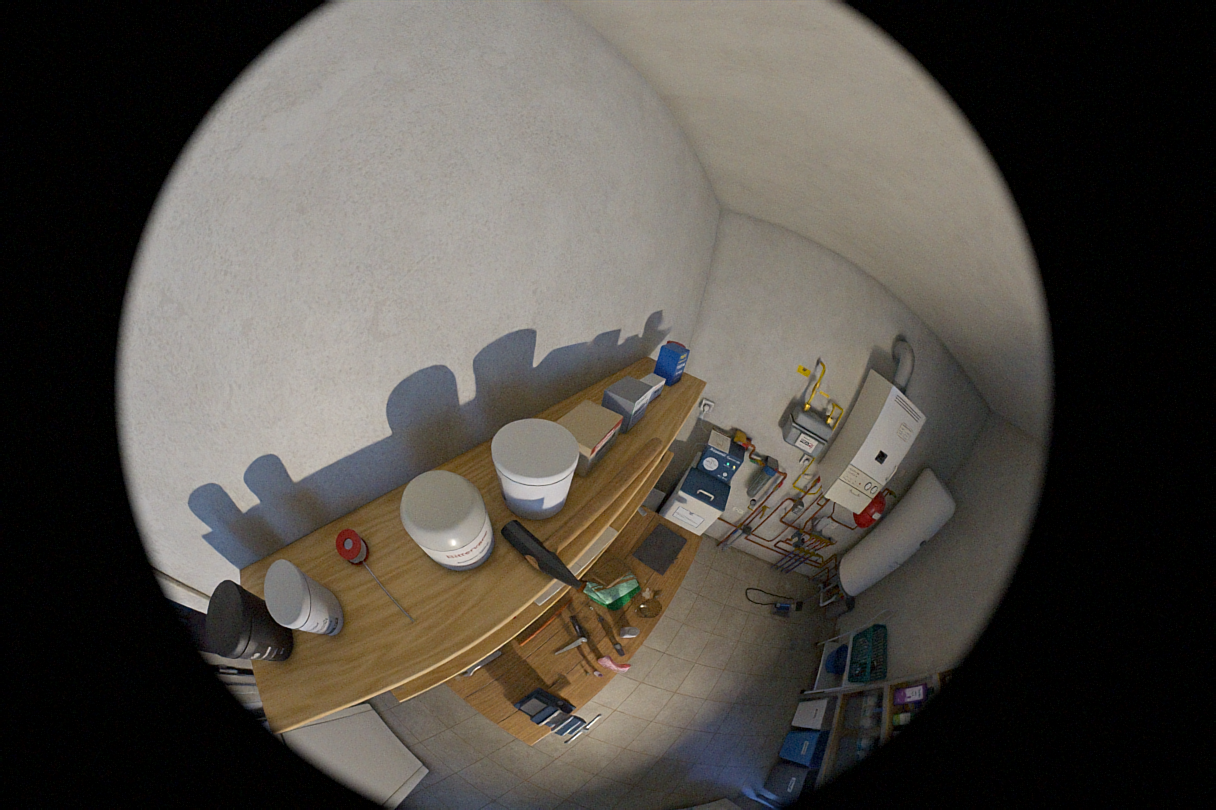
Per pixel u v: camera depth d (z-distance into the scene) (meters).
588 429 0.347
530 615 0.334
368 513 0.191
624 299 0.546
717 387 1.443
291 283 0.067
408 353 0.214
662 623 1.056
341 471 0.166
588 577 0.750
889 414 0.453
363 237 0.115
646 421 0.490
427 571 0.165
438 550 0.147
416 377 0.233
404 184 0.115
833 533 0.939
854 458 0.646
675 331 1.038
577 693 0.276
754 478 1.417
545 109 0.149
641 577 0.781
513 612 0.155
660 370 0.655
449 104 0.074
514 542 0.217
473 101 0.087
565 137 0.204
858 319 0.672
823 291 0.798
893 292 0.382
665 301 0.778
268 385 0.068
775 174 0.385
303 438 0.115
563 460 0.241
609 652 0.460
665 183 0.454
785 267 0.914
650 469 0.373
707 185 0.703
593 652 0.459
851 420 0.797
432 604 0.132
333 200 0.064
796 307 0.957
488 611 0.149
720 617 1.016
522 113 0.137
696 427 1.620
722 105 0.179
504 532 0.225
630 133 0.272
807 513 1.135
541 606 0.360
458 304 0.242
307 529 0.105
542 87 0.114
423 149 0.101
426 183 0.132
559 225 0.299
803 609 0.754
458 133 0.113
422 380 0.242
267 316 0.052
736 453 1.268
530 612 0.341
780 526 1.314
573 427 0.346
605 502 0.286
